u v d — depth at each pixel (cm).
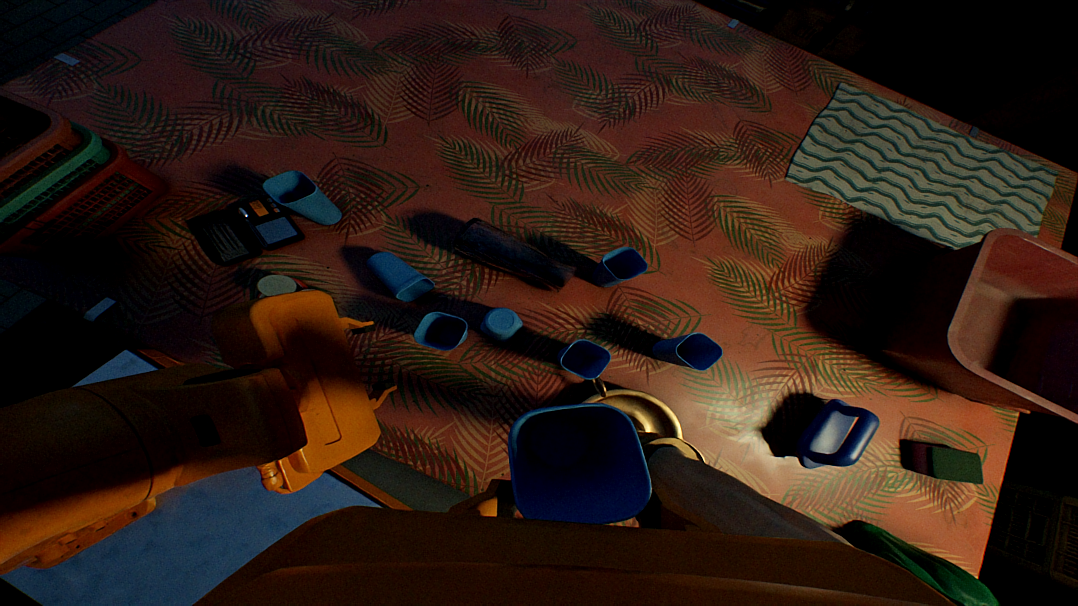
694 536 10.6
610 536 10.4
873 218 66.6
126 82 56.2
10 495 11.5
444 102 62.4
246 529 47.5
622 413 15.4
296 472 23.4
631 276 50.5
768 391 54.7
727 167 65.8
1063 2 178.2
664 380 53.2
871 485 52.5
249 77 59.1
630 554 9.6
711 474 27.4
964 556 51.3
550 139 62.9
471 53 66.1
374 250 53.5
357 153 57.6
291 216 53.4
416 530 10.5
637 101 67.7
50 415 13.4
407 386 48.7
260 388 15.8
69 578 44.1
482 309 52.9
